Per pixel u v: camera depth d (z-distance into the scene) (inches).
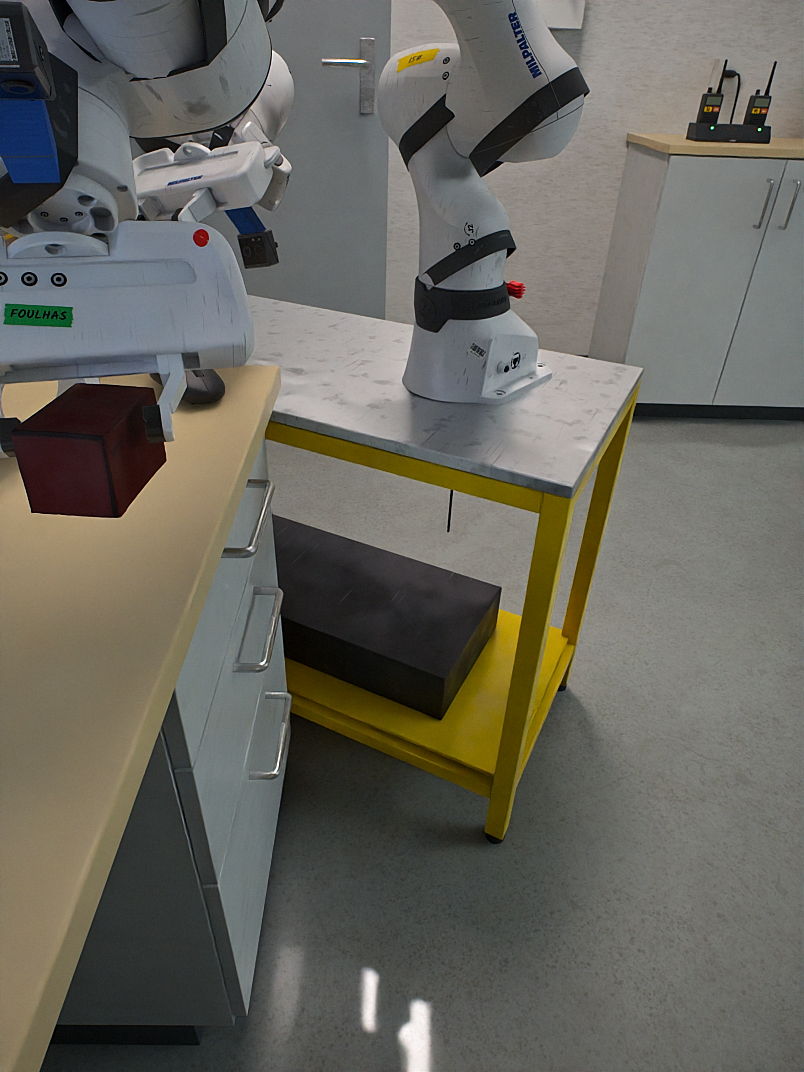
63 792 13.72
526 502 30.53
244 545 30.07
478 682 48.09
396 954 38.84
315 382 37.63
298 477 83.12
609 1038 35.78
